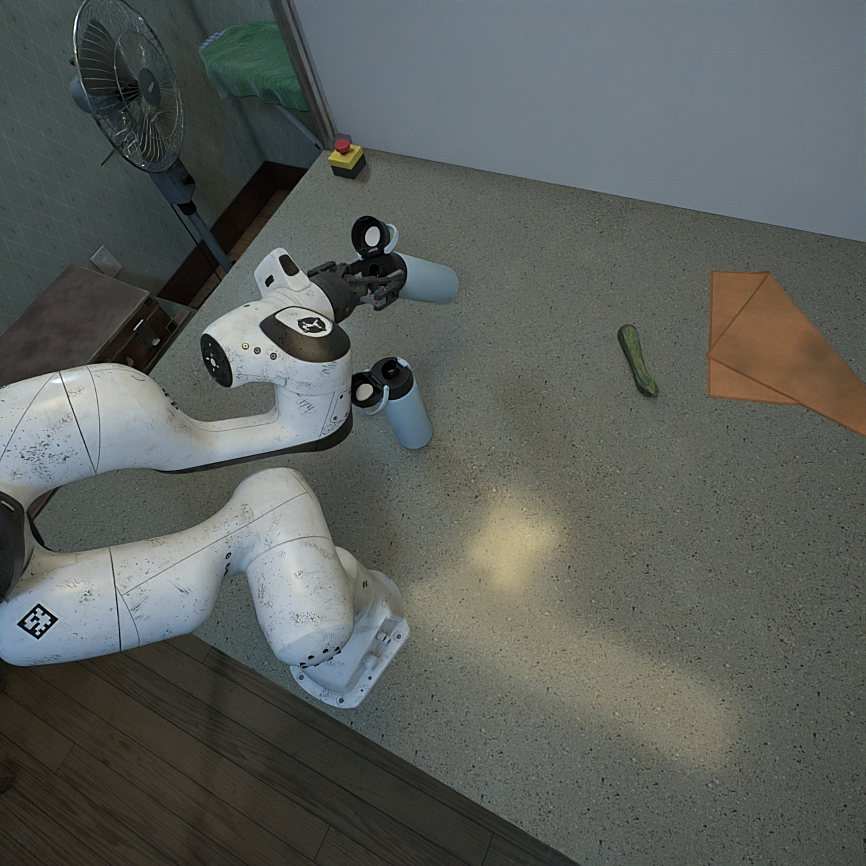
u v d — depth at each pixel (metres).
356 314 1.343
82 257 2.117
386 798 1.589
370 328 1.316
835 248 1.217
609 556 0.992
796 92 1.037
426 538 1.059
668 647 0.911
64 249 2.049
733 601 0.927
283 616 0.642
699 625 0.918
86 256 2.130
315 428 0.731
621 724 0.871
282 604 0.646
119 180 2.155
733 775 0.820
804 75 1.009
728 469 1.030
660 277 1.254
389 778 1.610
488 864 1.483
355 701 0.938
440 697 0.929
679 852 0.789
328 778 1.634
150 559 0.610
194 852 1.601
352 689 0.944
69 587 0.565
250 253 1.499
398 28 1.278
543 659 0.931
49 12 1.787
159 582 0.600
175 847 1.614
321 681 0.915
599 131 1.270
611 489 1.047
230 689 1.793
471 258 1.368
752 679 0.872
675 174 1.275
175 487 1.197
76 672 1.897
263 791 1.645
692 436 1.070
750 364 1.118
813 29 0.949
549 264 1.321
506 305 1.285
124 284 1.774
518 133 1.366
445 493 1.095
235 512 0.686
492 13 1.160
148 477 1.220
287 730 1.711
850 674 0.855
